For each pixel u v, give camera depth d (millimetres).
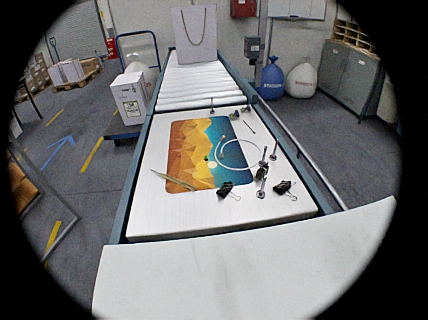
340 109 2137
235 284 285
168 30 2041
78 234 1082
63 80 3481
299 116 2044
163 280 296
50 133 2157
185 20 1219
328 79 2326
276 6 1937
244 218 380
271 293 268
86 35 5665
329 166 1409
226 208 402
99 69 4319
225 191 418
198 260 321
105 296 272
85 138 1982
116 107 2570
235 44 2226
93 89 3367
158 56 2110
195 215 393
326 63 2303
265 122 689
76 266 919
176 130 663
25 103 3392
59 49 5765
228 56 2320
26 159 785
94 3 5030
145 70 1924
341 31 2110
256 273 295
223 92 913
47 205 1266
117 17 1868
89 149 1809
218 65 1366
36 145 1962
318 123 1910
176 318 249
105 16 5133
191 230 370
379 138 1642
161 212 404
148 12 1884
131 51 2144
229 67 1160
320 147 1599
